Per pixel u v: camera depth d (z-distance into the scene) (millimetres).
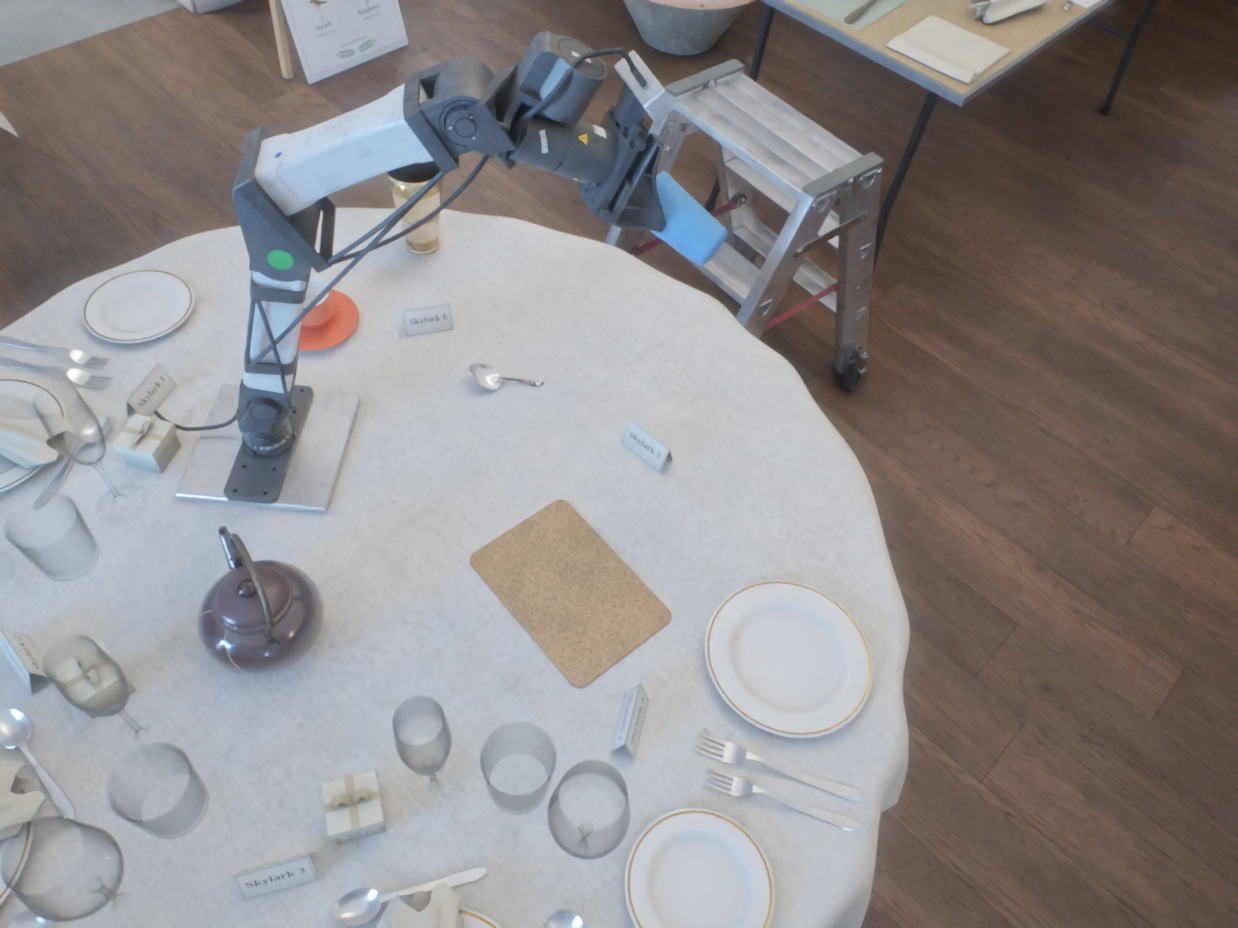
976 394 2481
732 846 991
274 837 973
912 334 2601
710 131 1826
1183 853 1792
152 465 1219
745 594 1173
